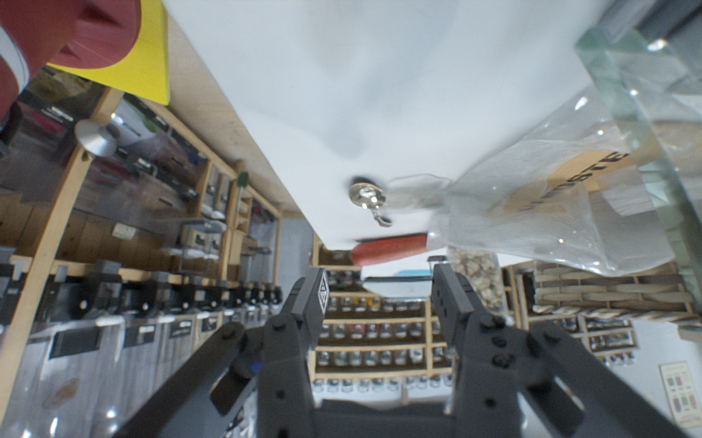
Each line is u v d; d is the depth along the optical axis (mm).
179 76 904
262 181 1952
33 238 729
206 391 57
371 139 130
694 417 2154
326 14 65
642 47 64
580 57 70
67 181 568
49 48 114
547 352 53
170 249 1171
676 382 2282
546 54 71
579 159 127
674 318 180
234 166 1698
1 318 410
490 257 339
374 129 121
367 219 274
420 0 60
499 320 64
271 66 83
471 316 70
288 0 60
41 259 505
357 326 2079
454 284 89
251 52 77
